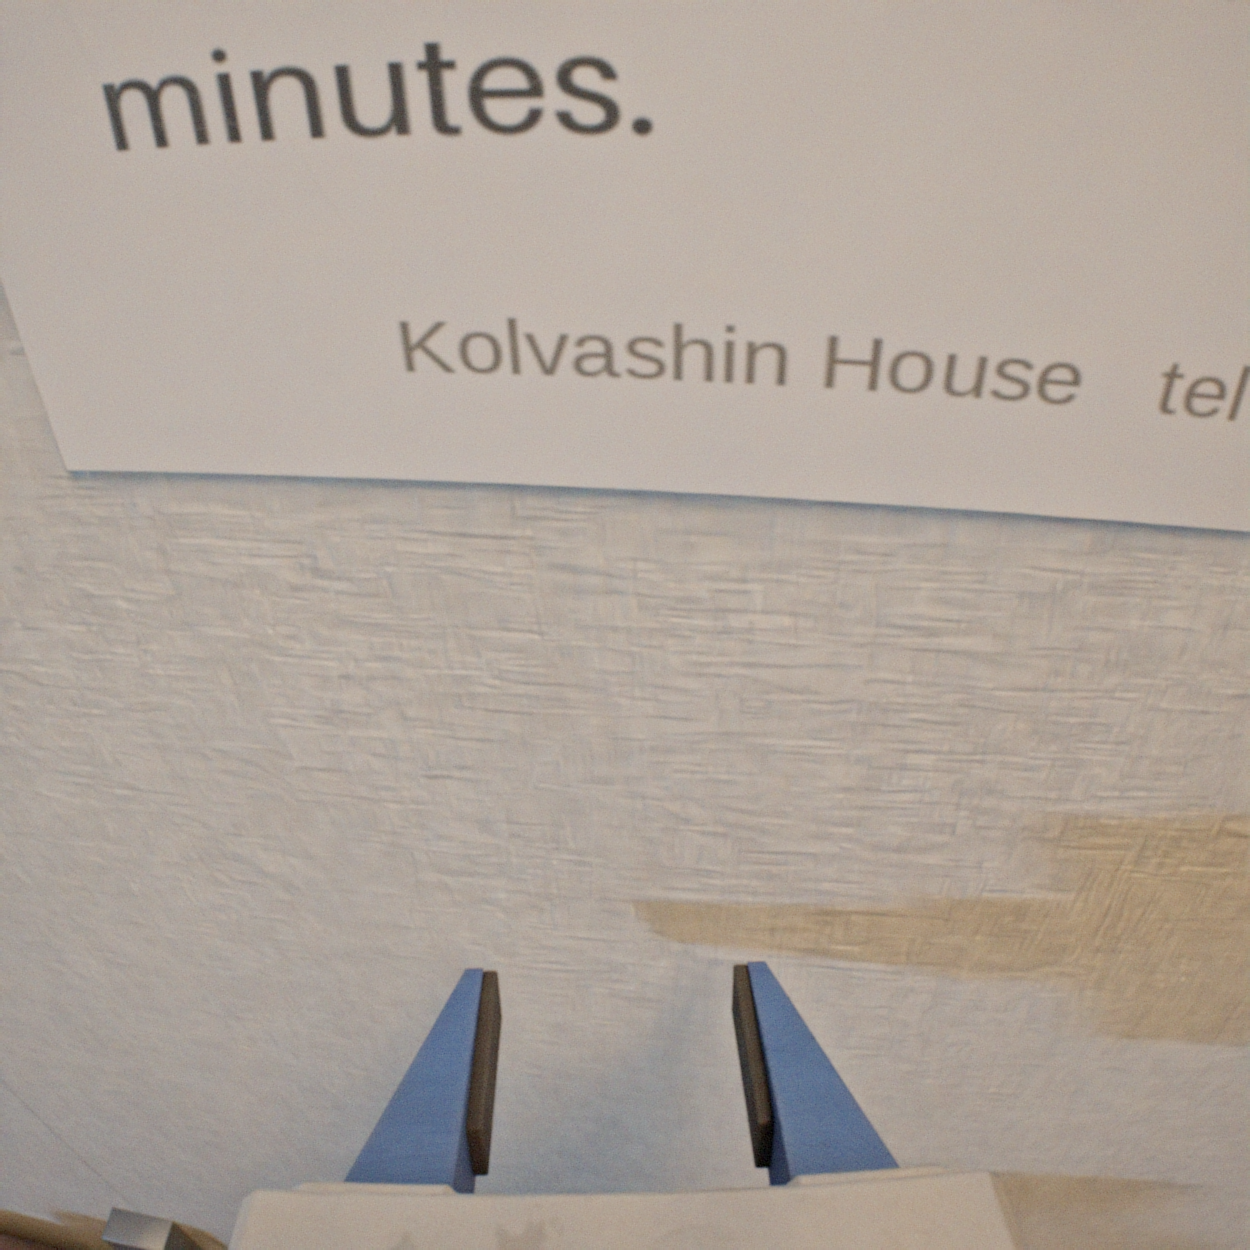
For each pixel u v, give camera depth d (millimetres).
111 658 157
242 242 109
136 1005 236
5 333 121
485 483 128
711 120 96
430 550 136
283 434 125
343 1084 248
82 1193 363
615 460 123
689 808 163
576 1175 270
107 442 129
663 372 114
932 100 92
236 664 154
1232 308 101
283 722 161
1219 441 111
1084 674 137
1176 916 169
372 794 170
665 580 135
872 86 92
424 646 147
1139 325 104
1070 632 132
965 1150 237
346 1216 94
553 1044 219
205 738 166
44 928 218
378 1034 227
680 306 109
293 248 109
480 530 133
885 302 106
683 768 157
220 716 162
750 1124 145
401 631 146
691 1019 206
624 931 187
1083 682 138
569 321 112
